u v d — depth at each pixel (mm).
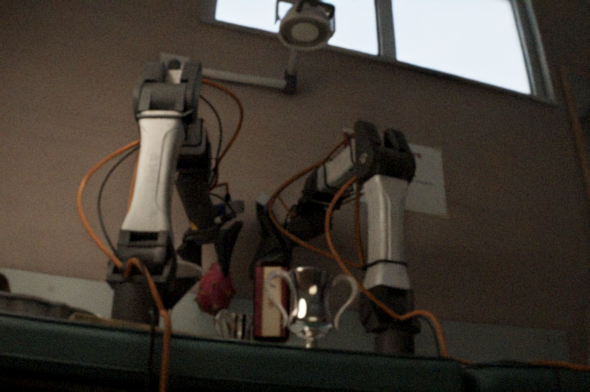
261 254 1296
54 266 1321
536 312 1651
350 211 1604
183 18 1705
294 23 1338
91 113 1500
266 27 1856
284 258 1307
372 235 1069
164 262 813
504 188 1798
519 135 1910
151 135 903
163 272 814
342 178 1250
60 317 904
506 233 1731
